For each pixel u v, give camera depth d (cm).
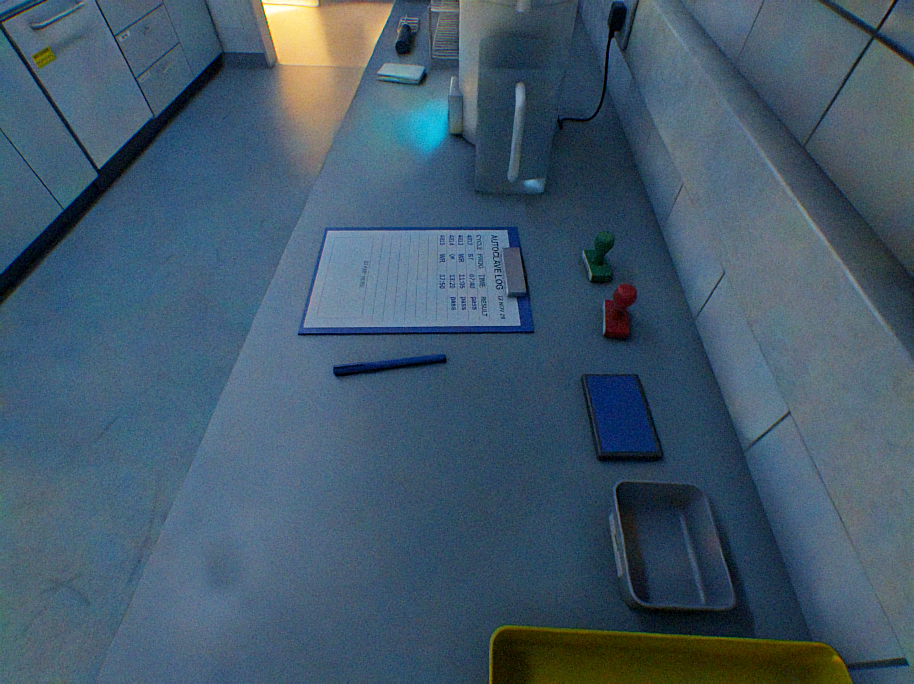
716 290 58.4
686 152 58.5
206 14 307.3
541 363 58.7
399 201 80.6
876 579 29.3
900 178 33.8
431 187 83.6
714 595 40.6
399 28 136.1
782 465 44.9
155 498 136.4
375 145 92.8
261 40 322.1
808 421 35.7
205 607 41.0
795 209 38.2
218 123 282.8
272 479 48.5
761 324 42.0
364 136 95.0
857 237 35.2
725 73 54.8
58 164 203.4
